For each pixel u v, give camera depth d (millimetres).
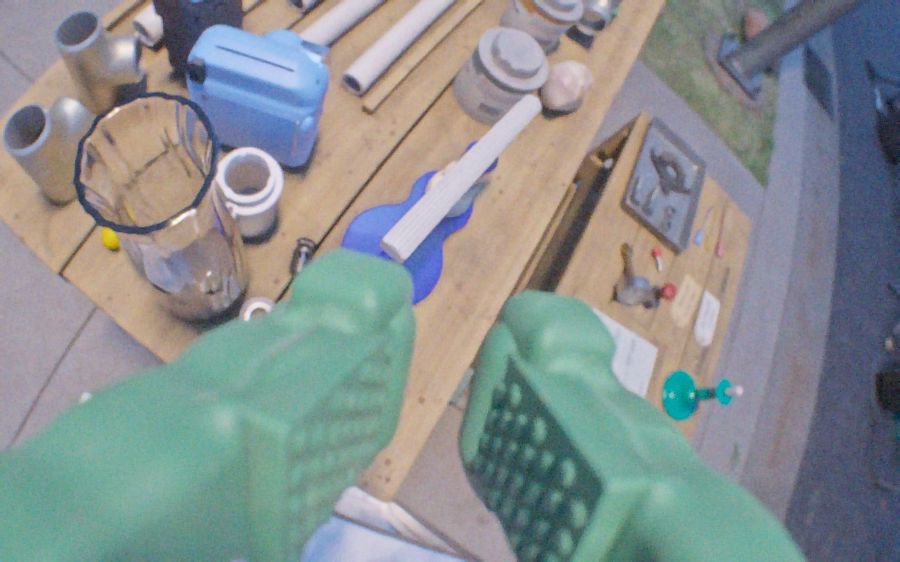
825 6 1533
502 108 464
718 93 2020
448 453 1168
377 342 62
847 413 1945
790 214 2031
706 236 1028
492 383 71
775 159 2074
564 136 528
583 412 56
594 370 67
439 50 492
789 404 1750
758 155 2019
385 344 65
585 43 585
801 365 1836
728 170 1869
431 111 470
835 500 1790
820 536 1701
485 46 427
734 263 1050
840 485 1826
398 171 442
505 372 69
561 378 64
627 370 853
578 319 68
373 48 434
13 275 848
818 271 2055
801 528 1651
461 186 279
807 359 1864
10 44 911
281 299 380
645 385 862
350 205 442
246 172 354
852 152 2644
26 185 307
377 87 454
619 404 62
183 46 335
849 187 2469
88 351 898
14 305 838
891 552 2002
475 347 432
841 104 2787
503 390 68
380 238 410
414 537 756
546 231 1282
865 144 2827
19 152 235
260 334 58
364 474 372
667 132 1025
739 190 1869
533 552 52
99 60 291
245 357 52
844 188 2426
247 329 59
